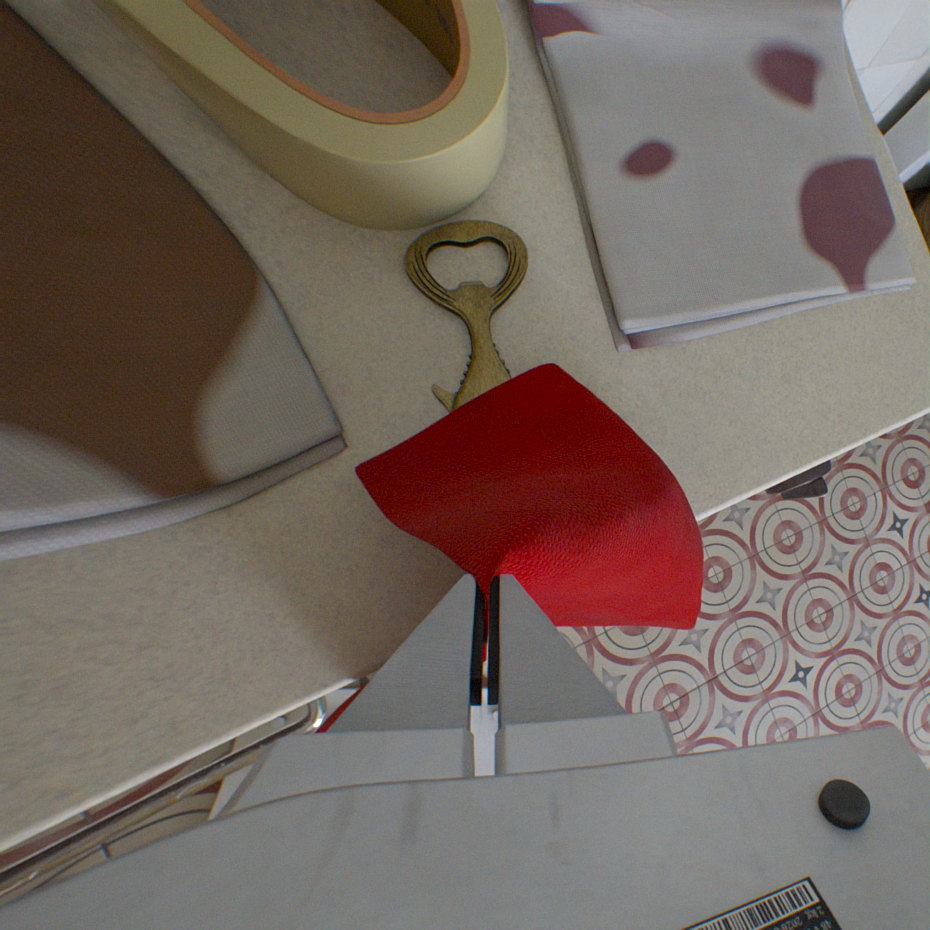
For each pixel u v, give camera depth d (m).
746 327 0.286
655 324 0.263
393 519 0.183
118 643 0.194
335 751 0.067
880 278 0.312
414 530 0.162
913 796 0.066
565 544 0.150
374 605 0.220
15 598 0.190
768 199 0.290
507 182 0.246
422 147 0.189
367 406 0.223
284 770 0.064
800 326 0.298
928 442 1.412
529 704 0.086
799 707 1.245
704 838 0.056
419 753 0.070
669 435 0.269
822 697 1.267
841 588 1.299
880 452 1.357
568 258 0.255
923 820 0.063
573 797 0.058
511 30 0.250
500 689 0.088
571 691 0.090
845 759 0.070
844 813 0.060
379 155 0.184
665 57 0.273
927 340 0.329
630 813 0.057
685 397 0.273
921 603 1.381
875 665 1.323
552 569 0.146
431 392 0.232
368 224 0.220
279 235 0.213
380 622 0.221
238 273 0.204
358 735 0.070
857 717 1.299
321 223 0.218
